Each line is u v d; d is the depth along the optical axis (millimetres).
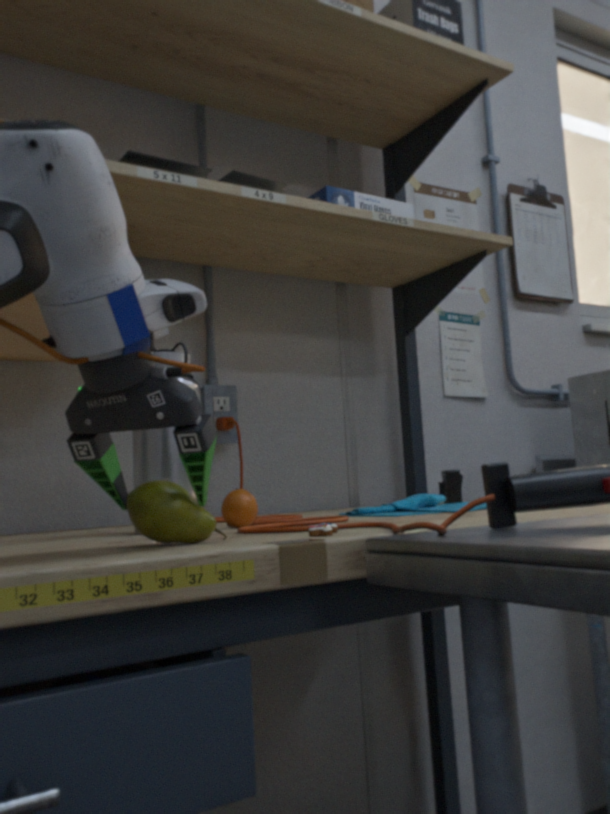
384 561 624
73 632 565
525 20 2154
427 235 1361
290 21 1260
